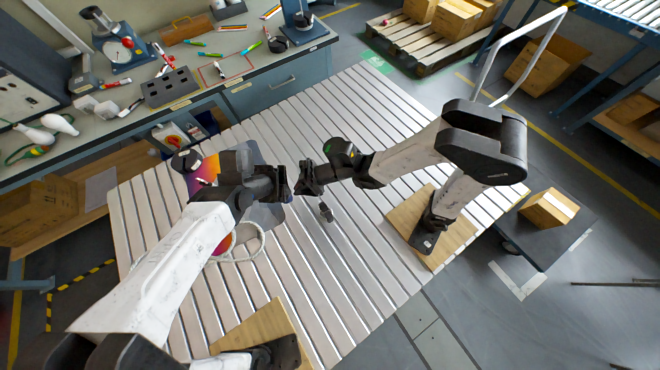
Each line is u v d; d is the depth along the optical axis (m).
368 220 0.656
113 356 0.151
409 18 2.322
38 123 0.867
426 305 1.167
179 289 0.232
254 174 0.515
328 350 0.501
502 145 0.263
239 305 0.553
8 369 1.110
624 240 1.271
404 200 0.679
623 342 1.046
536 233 1.131
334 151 0.445
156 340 0.192
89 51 1.075
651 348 1.028
